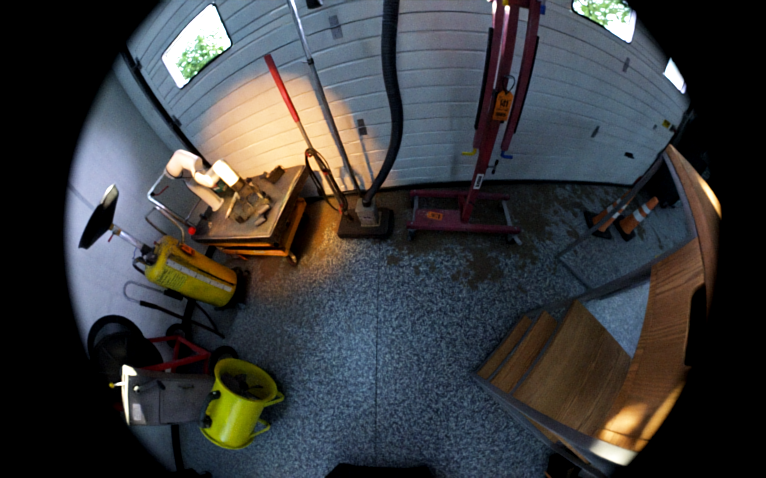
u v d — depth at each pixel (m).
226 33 0.399
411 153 1.220
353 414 0.699
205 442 0.463
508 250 1.084
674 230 0.703
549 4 0.289
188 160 0.540
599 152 0.959
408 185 1.495
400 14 0.497
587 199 1.186
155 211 0.843
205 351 0.788
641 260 0.757
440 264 1.112
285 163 1.245
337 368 0.848
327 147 1.160
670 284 0.107
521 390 0.357
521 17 0.406
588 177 1.217
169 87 0.485
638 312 0.589
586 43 0.368
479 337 0.841
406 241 1.238
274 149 1.124
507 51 0.322
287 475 0.449
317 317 1.026
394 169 1.354
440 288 1.029
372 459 0.544
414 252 1.184
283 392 0.773
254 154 1.132
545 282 0.920
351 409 0.715
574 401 0.279
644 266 0.208
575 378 0.320
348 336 0.945
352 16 0.496
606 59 0.374
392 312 0.994
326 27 0.528
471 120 0.972
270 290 1.167
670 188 0.700
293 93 0.803
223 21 0.340
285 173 1.043
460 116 0.958
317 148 1.160
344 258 1.234
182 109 0.657
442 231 1.240
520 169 1.273
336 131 0.790
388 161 0.828
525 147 1.088
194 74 0.506
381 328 0.951
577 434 0.111
